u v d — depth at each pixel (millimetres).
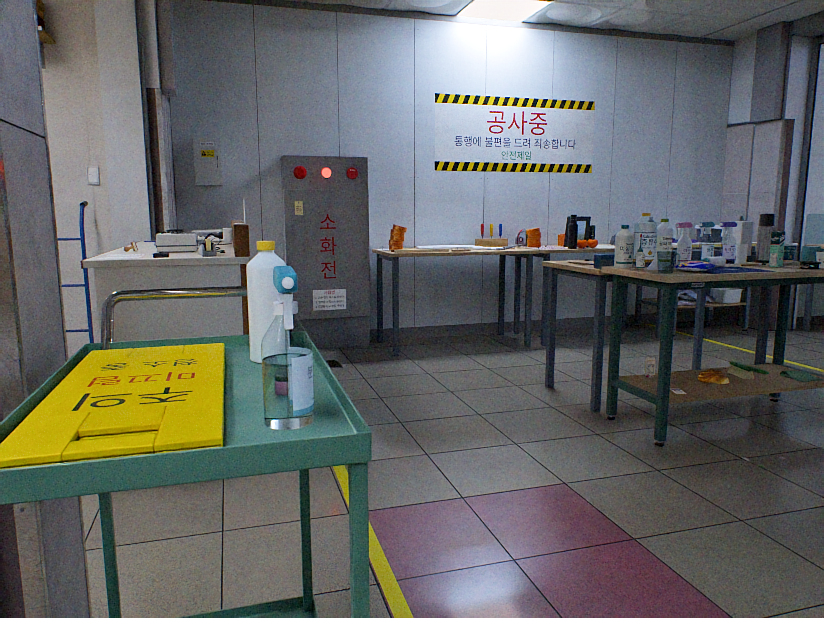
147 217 3959
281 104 4679
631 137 5557
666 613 1656
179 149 4528
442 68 4981
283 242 4816
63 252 3944
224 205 4675
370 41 4792
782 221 5387
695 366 4073
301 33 4642
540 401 3506
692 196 5833
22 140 1161
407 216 5087
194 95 4501
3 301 1065
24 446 730
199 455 704
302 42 4654
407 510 2232
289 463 735
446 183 5138
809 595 1732
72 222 3932
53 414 843
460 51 5001
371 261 5060
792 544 1996
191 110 4511
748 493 2357
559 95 5300
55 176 3867
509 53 5119
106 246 4009
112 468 679
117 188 3885
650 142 5619
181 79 4461
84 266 2343
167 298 1359
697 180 5822
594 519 2162
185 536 2060
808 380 3102
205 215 4648
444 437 2952
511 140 5240
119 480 683
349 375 4076
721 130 5812
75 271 3980
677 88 5612
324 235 4699
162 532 2084
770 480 2470
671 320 2735
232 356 1278
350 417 879
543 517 2178
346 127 4840
